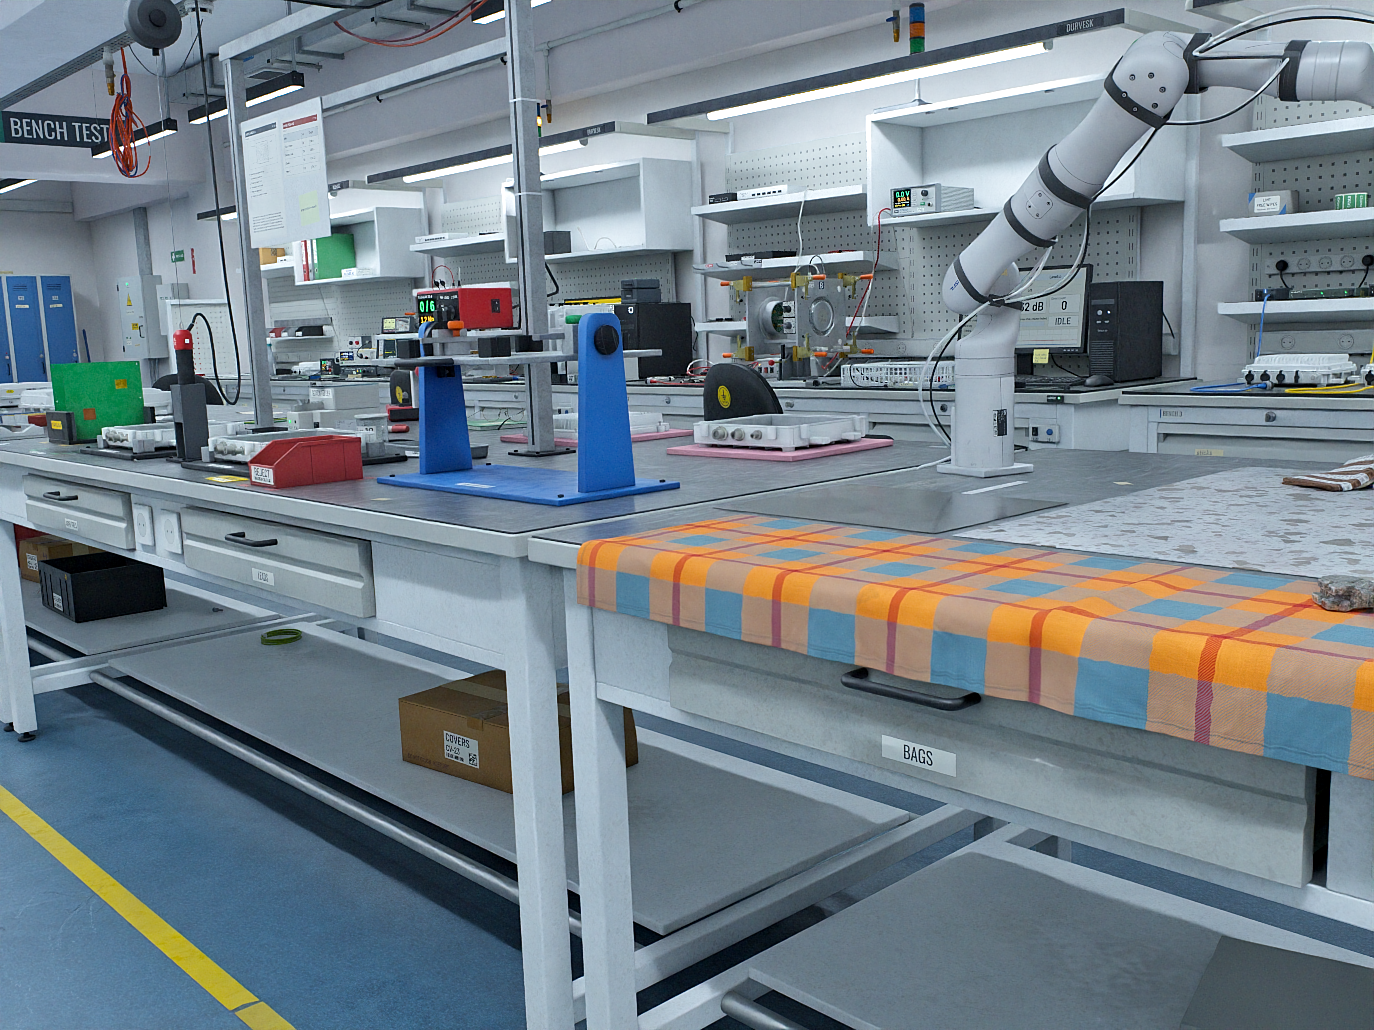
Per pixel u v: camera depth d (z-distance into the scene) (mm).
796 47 5759
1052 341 4677
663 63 6188
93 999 2166
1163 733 978
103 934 2404
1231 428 3661
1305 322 4221
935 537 1460
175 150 9774
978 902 1990
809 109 5750
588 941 1649
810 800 2439
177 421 2731
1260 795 961
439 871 2630
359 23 7470
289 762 3341
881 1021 1664
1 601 3536
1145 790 1024
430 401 2212
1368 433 3393
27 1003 2161
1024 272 4760
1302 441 3541
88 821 2978
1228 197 4431
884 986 1751
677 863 2176
